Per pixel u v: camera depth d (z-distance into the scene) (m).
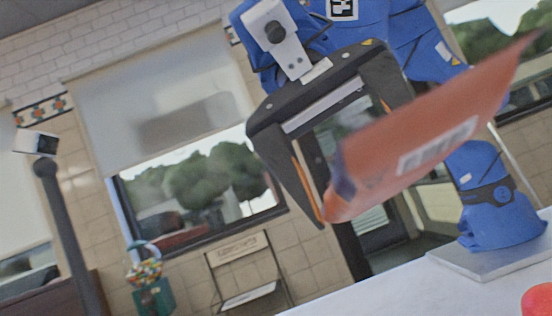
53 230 2.418
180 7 2.540
